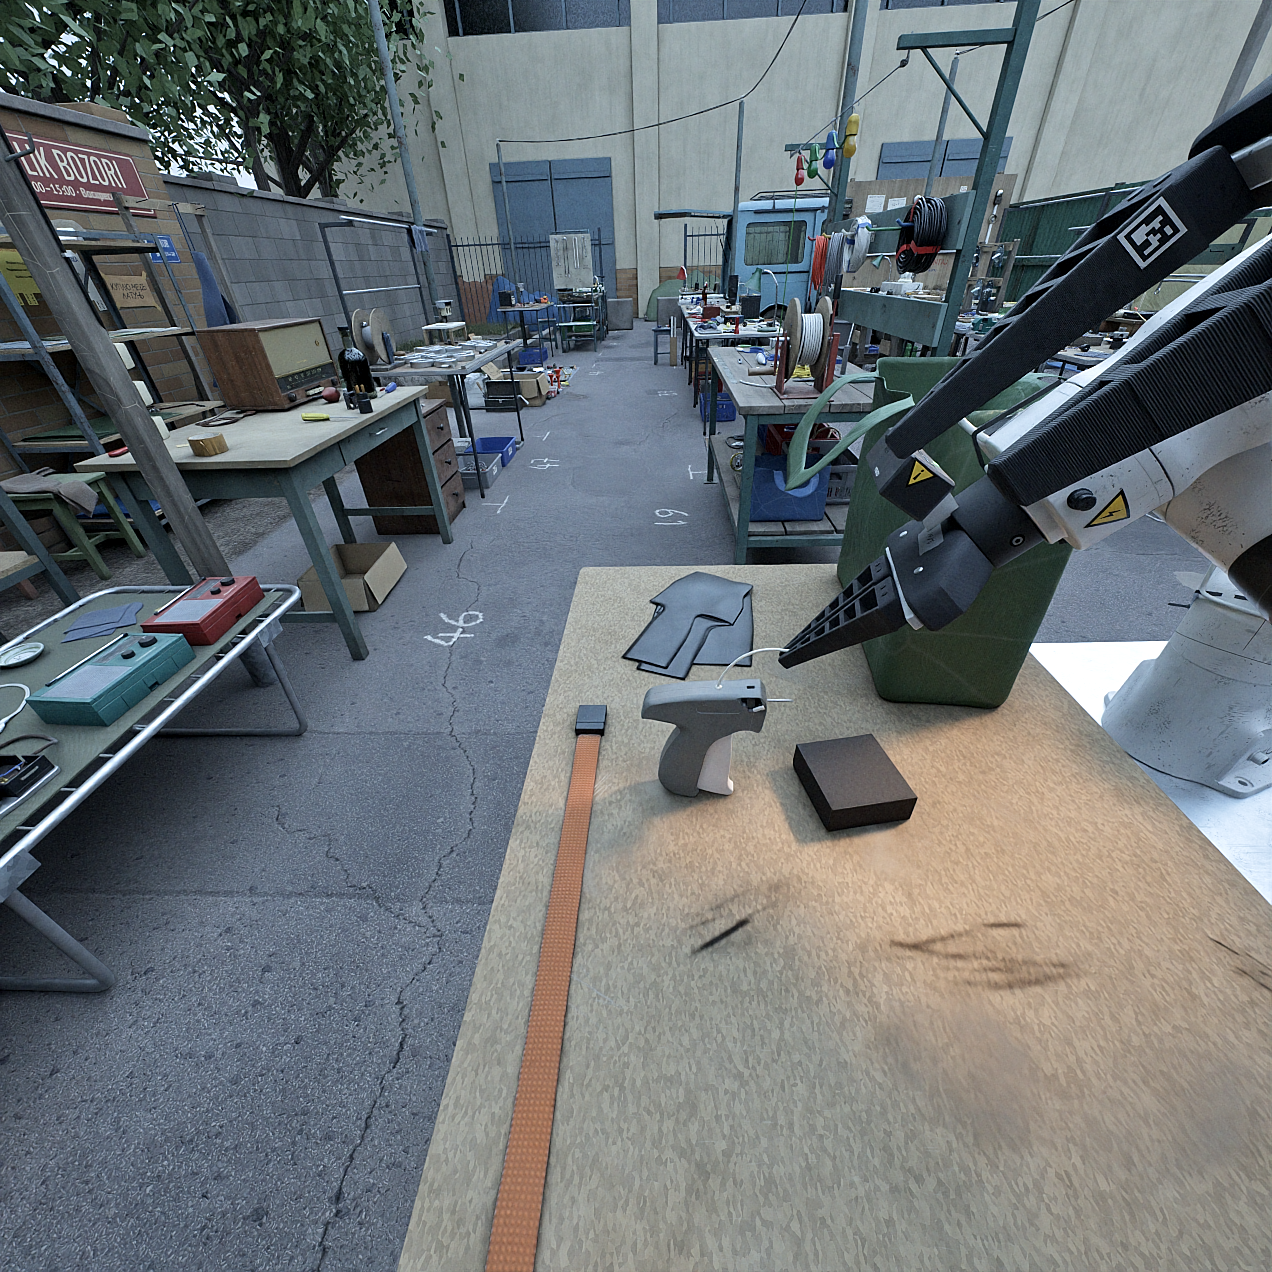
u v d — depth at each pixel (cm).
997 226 661.4
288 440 174.9
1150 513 289.3
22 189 118.0
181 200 498.2
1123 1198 29.7
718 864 47.0
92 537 280.1
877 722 60.6
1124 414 9.0
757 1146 31.9
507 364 813.7
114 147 323.3
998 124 143.5
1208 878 44.4
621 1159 31.7
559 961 40.4
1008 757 55.7
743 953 40.9
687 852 48.0
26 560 153.5
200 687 126.3
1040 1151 31.4
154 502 309.6
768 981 39.2
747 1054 35.7
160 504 155.7
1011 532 32.3
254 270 587.2
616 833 49.9
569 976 39.7
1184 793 64.7
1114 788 52.1
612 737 60.0
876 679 63.9
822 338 183.7
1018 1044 35.6
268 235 608.5
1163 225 15.2
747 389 208.3
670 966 40.3
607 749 58.6
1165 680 65.9
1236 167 14.5
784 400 189.9
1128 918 42.0
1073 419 9.3
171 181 484.9
